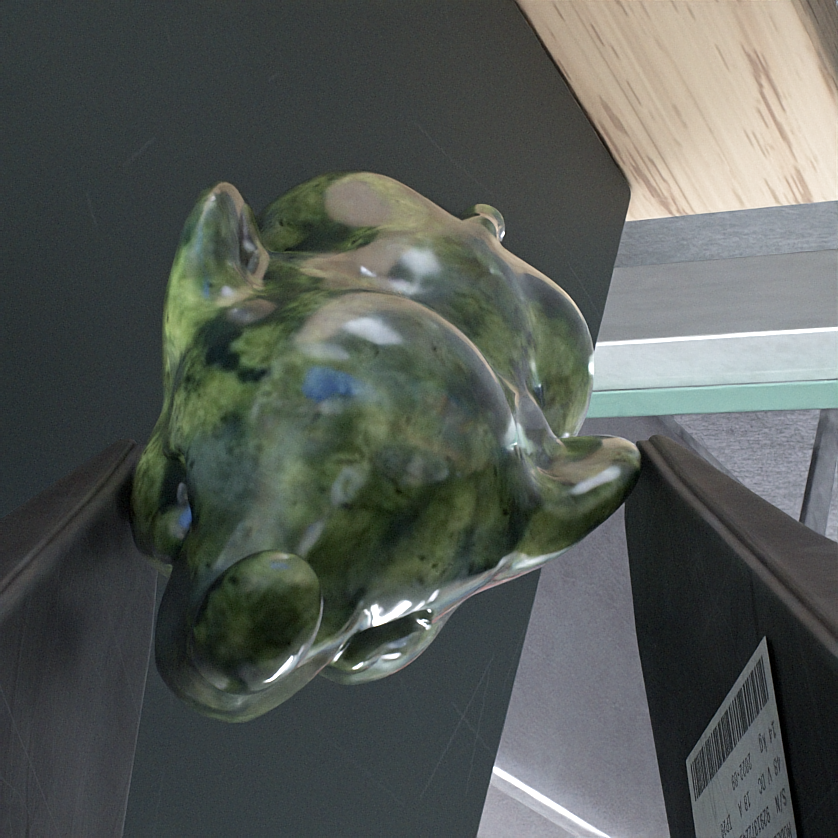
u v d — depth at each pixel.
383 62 0.229
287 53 0.210
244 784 0.197
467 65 0.248
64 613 0.114
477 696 0.244
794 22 0.252
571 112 0.277
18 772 0.103
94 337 0.178
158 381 0.187
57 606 0.112
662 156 0.288
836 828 0.090
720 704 0.117
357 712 0.218
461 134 0.246
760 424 2.294
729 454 2.387
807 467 2.363
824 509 2.000
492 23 0.255
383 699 0.223
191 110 0.193
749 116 0.273
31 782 0.106
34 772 0.107
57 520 0.117
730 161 0.284
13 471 0.168
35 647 0.106
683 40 0.261
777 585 0.102
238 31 0.201
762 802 0.105
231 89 0.200
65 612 0.114
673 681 0.134
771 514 0.118
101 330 0.179
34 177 0.172
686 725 0.129
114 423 0.181
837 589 0.099
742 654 0.110
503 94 0.257
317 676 0.211
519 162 0.261
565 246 0.273
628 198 0.294
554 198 0.270
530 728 1.517
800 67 0.260
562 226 0.272
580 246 0.278
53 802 0.112
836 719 0.089
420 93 0.237
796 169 0.281
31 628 0.105
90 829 0.125
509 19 0.260
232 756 0.196
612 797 1.593
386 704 0.224
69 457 0.175
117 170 0.182
